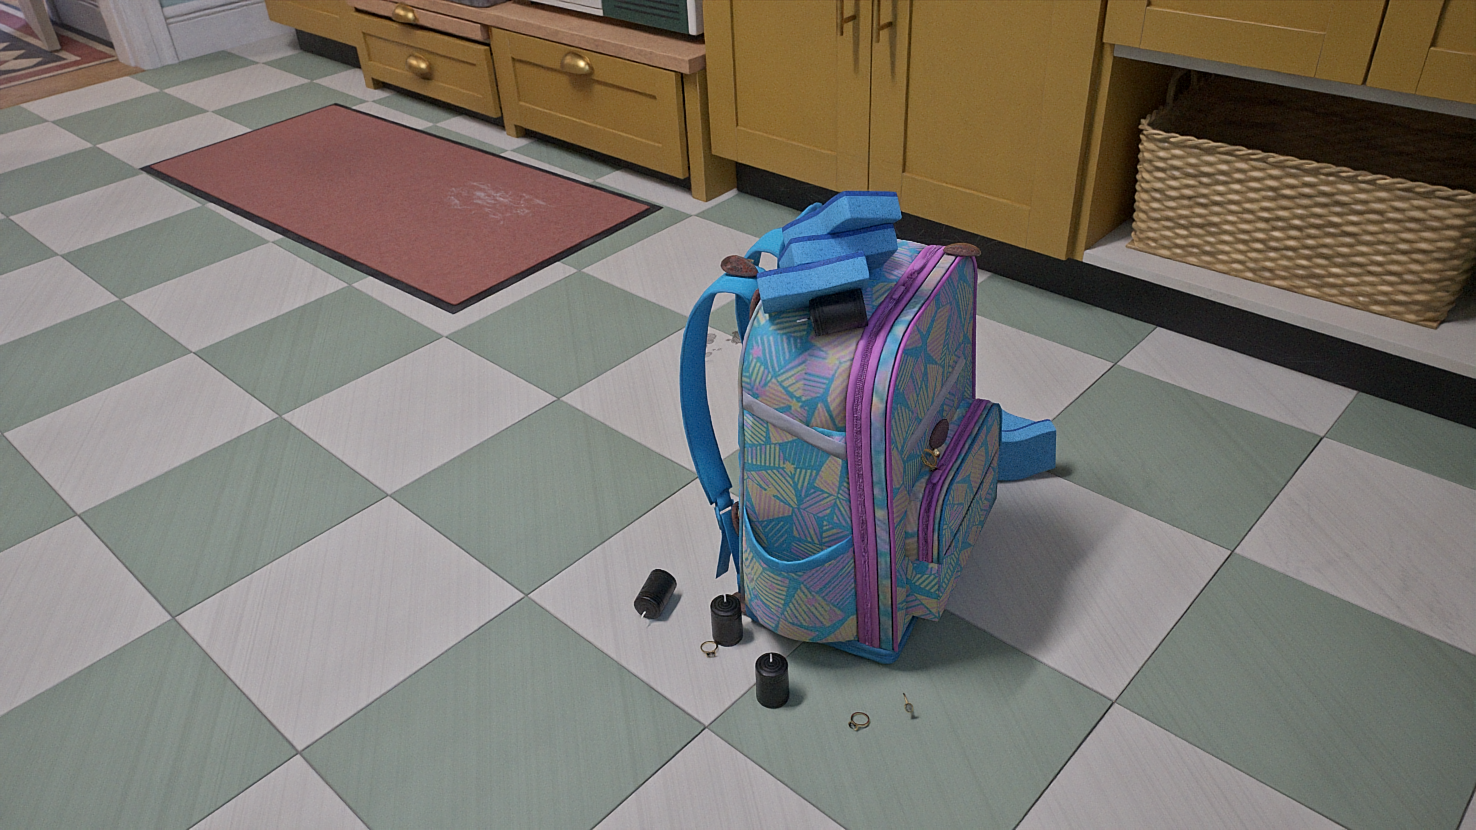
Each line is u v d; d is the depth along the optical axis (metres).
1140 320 1.761
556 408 1.642
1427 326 1.478
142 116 2.891
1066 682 1.160
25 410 1.718
